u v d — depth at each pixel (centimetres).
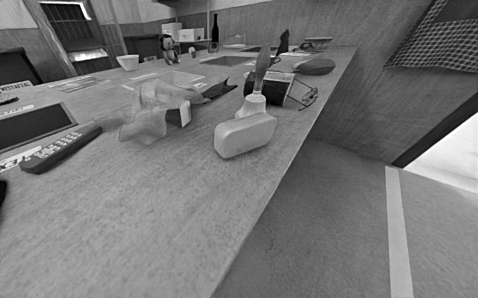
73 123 39.8
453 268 72.2
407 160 115.1
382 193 104.4
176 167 24.8
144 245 16.0
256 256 81.3
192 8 181.7
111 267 14.7
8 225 18.9
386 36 95.8
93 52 224.9
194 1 175.5
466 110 88.1
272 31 136.6
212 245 15.6
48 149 27.9
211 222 17.4
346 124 131.5
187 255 15.1
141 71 89.0
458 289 66.7
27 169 24.4
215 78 65.7
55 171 26.1
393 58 93.4
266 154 25.8
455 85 87.4
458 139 141.1
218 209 18.6
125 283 13.7
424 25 83.2
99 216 19.0
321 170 123.8
